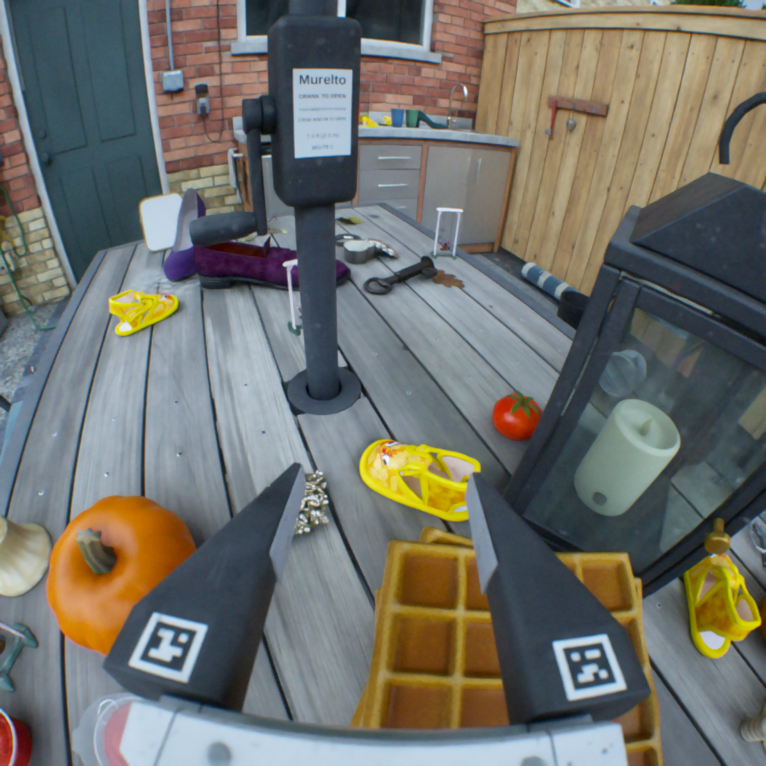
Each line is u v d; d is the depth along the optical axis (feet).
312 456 1.285
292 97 0.751
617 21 4.202
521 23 5.948
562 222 7.319
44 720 0.523
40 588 0.783
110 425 1.308
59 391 1.429
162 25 4.660
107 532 0.717
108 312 1.969
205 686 0.235
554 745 0.186
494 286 2.346
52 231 6.211
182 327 1.849
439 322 1.965
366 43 6.594
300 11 0.647
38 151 5.143
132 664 0.234
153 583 0.662
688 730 0.569
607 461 0.964
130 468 1.168
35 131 4.873
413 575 0.662
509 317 2.054
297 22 0.632
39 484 1.053
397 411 1.462
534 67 6.293
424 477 1.035
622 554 0.660
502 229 9.160
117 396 1.435
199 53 5.351
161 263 2.517
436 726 0.453
